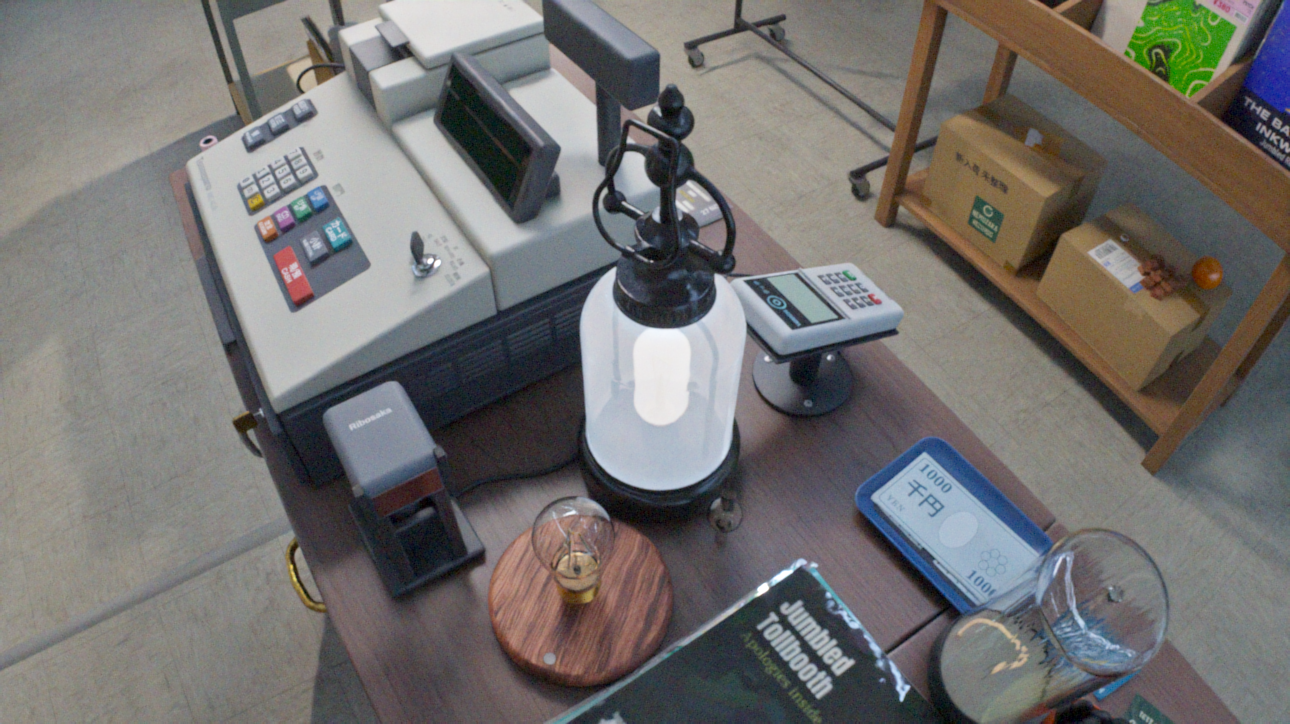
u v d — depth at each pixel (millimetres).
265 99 2557
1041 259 2099
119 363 2039
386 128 851
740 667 650
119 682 1504
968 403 1953
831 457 791
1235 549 1674
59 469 1827
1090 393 1968
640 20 3085
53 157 2656
